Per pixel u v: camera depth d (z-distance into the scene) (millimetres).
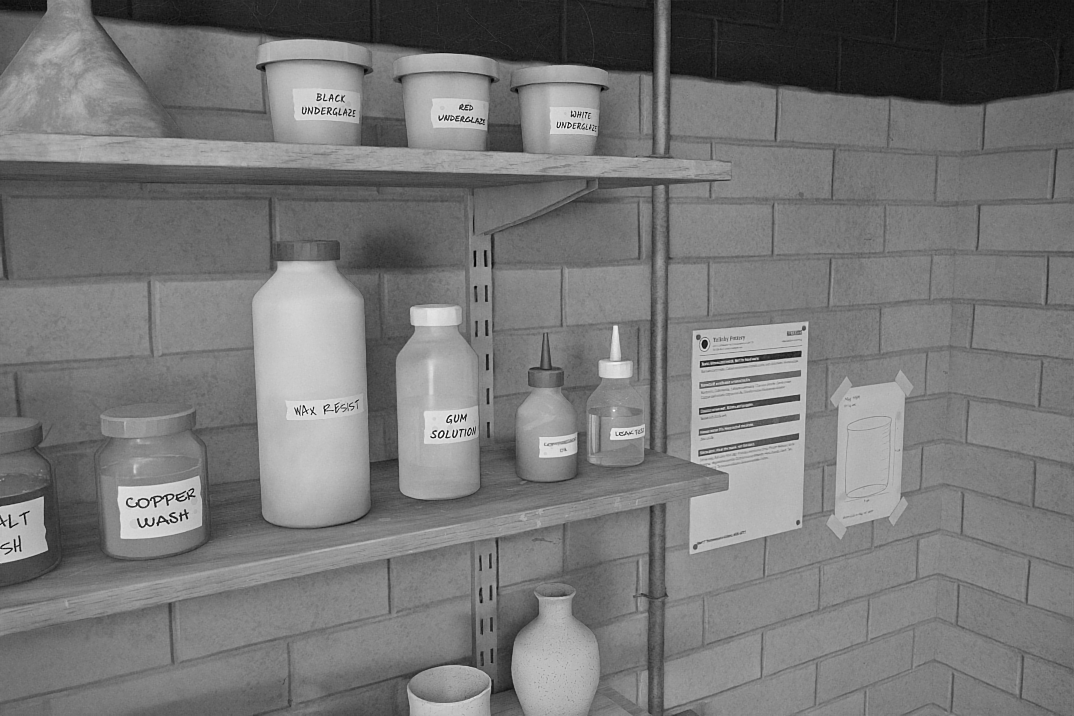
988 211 1416
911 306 1428
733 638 1306
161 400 875
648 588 1215
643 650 1222
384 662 1027
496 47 1016
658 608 1195
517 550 1102
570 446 893
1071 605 1354
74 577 656
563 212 1083
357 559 725
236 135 884
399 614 1030
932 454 1496
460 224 1016
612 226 1122
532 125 879
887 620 1482
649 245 1154
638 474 919
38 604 612
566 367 1110
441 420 822
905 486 1469
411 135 826
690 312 1200
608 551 1173
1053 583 1374
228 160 642
